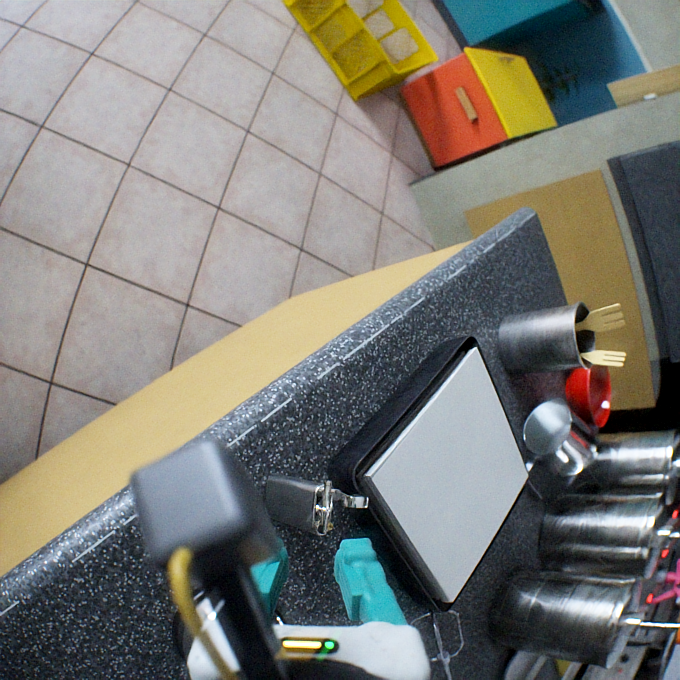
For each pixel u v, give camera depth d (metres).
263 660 0.087
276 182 1.412
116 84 1.055
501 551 0.492
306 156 1.504
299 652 0.112
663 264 1.239
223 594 0.087
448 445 0.369
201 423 0.434
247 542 0.080
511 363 0.512
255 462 0.304
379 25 1.903
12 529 0.360
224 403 0.467
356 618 0.171
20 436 0.839
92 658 0.198
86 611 0.206
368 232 1.656
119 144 1.067
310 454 0.334
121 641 0.216
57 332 0.936
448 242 1.854
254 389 0.466
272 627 0.091
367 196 1.676
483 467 0.400
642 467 0.558
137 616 0.228
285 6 1.513
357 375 0.373
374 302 0.612
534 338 0.481
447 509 0.361
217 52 1.293
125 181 1.079
